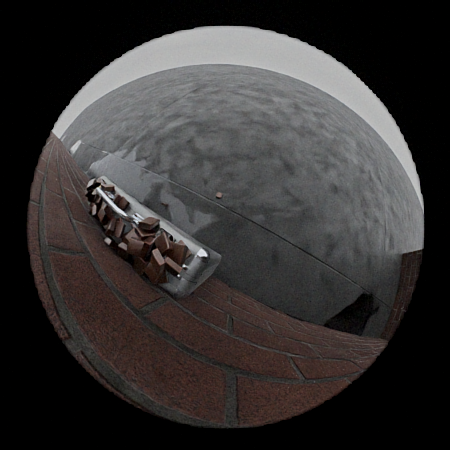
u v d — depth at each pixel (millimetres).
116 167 719
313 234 565
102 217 174
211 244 568
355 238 549
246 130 745
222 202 614
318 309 472
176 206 616
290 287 511
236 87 989
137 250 168
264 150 694
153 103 974
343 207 597
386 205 599
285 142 716
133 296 119
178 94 989
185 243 193
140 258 175
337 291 486
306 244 555
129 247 165
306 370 93
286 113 825
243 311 286
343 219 579
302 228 574
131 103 1097
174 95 989
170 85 1151
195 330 129
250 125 761
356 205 600
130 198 222
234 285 523
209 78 1139
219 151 696
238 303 335
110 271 125
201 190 633
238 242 567
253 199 615
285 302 495
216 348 111
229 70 1302
